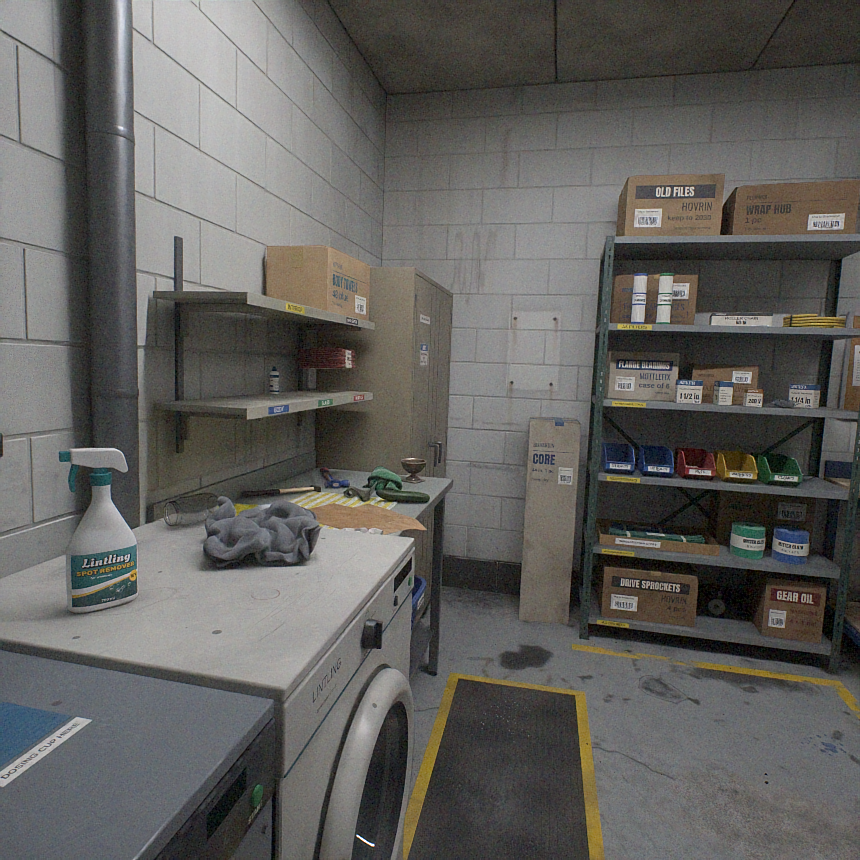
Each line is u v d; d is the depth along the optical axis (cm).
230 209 193.6
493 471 349.9
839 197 258.3
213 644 85.3
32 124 121.3
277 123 220.6
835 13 250.5
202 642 85.8
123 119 131.2
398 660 133.1
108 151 129.8
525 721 227.7
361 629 103.8
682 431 323.5
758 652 292.7
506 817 178.9
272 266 212.7
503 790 190.6
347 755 96.2
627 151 316.6
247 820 66.8
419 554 295.9
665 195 276.9
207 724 66.8
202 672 77.7
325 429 269.6
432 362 298.8
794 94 296.3
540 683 256.4
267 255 212.8
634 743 217.5
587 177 322.4
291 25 226.6
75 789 56.2
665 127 311.2
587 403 333.7
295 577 112.6
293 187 236.3
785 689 259.0
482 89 330.7
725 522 304.0
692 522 326.8
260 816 70.7
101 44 127.2
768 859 167.6
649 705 242.6
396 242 350.2
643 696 249.2
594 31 270.6
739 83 301.5
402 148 344.1
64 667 77.6
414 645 242.6
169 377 168.6
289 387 243.5
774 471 300.5
